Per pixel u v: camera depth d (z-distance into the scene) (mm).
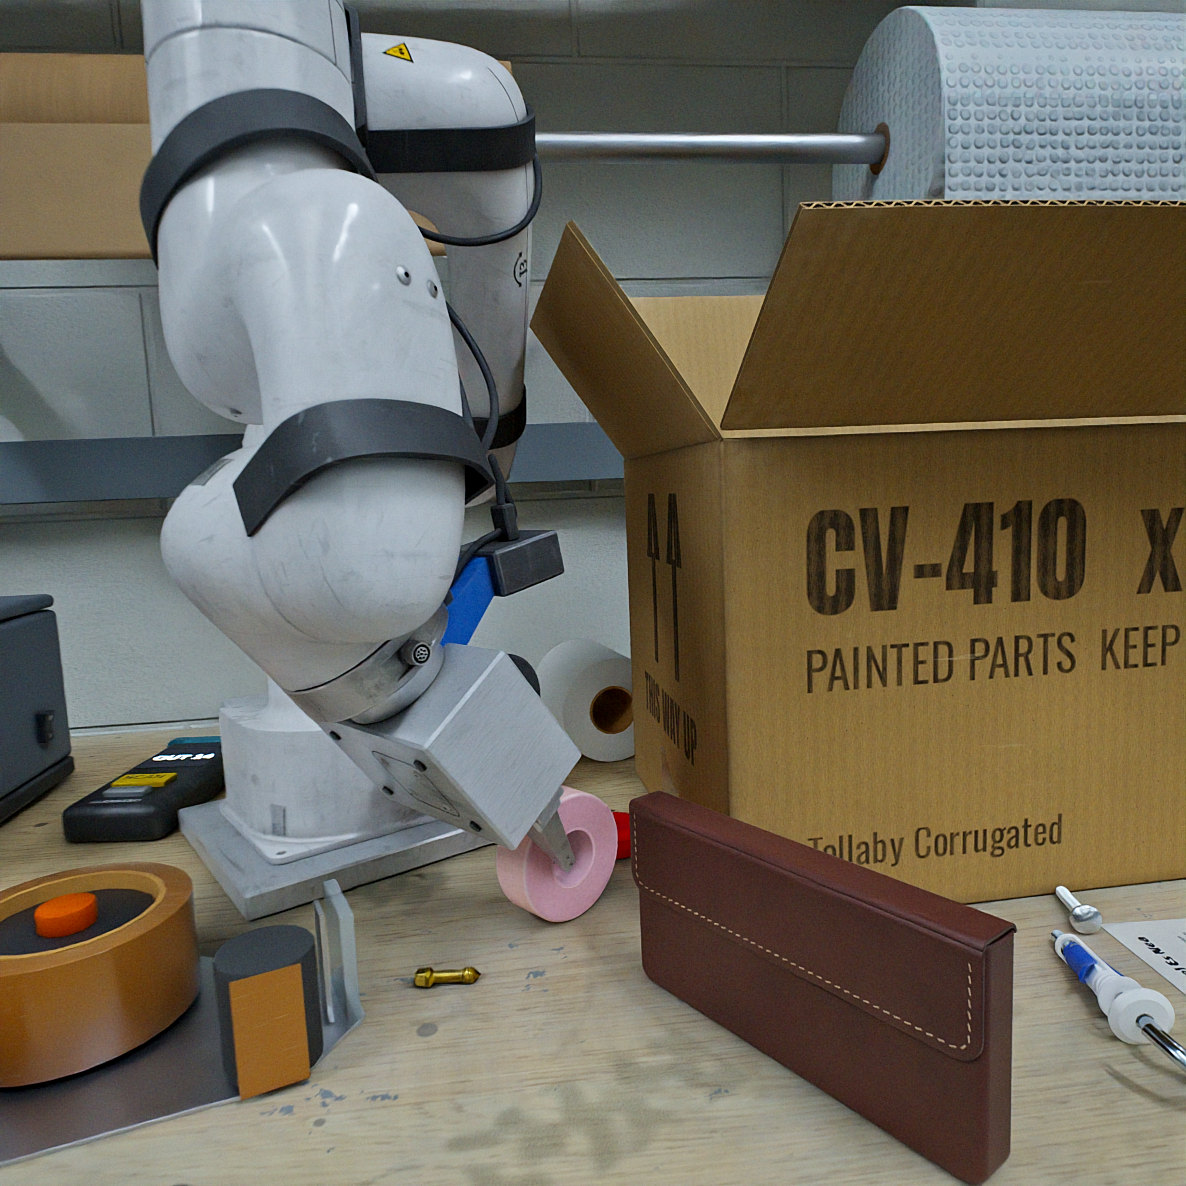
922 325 364
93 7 830
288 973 332
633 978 405
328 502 282
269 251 285
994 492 436
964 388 405
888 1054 297
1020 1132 301
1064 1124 303
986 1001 267
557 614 953
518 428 550
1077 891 470
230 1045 334
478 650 379
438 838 541
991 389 408
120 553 889
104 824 592
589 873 469
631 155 727
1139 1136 297
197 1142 313
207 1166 301
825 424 418
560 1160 297
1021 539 441
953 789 451
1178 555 454
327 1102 331
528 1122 315
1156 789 467
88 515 881
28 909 402
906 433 426
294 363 280
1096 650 454
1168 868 475
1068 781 459
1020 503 439
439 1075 343
